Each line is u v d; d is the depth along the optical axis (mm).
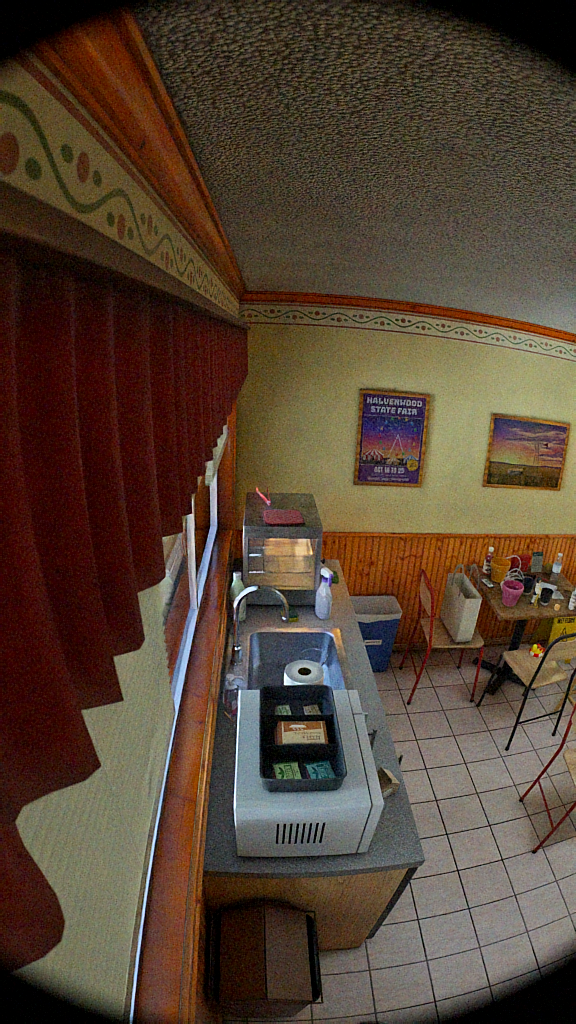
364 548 3241
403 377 2859
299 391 2877
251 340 2762
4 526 156
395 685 3176
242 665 1947
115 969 361
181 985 575
